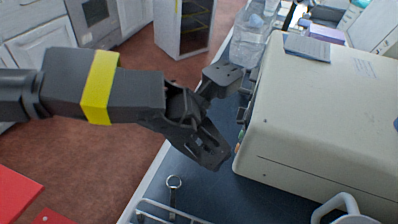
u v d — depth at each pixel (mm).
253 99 428
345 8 1095
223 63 303
